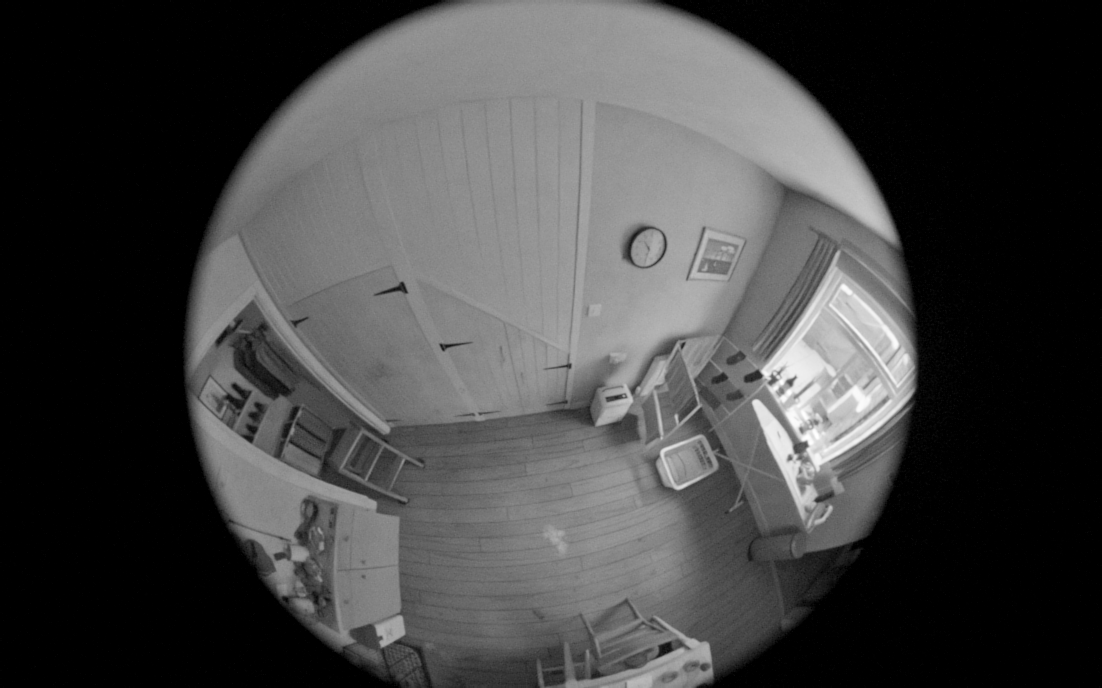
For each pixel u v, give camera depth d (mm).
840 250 439
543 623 815
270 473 453
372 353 1220
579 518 1470
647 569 1089
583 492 1633
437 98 335
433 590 924
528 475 1753
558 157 664
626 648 346
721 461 1673
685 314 1489
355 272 801
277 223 403
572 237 957
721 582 820
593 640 522
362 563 666
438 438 1975
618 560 1183
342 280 800
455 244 872
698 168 690
